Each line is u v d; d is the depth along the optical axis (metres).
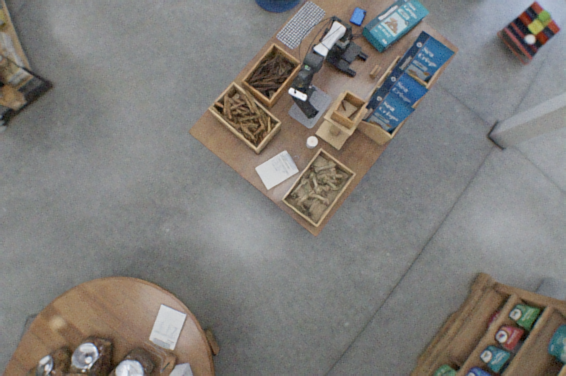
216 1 2.737
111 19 2.725
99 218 2.488
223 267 2.434
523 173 2.519
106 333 1.648
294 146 1.833
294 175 1.808
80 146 2.568
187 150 2.558
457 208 2.485
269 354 2.345
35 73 2.403
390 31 1.830
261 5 2.701
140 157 2.552
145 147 2.563
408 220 2.475
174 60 2.663
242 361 2.339
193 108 2.605
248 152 1.830
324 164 1.811
